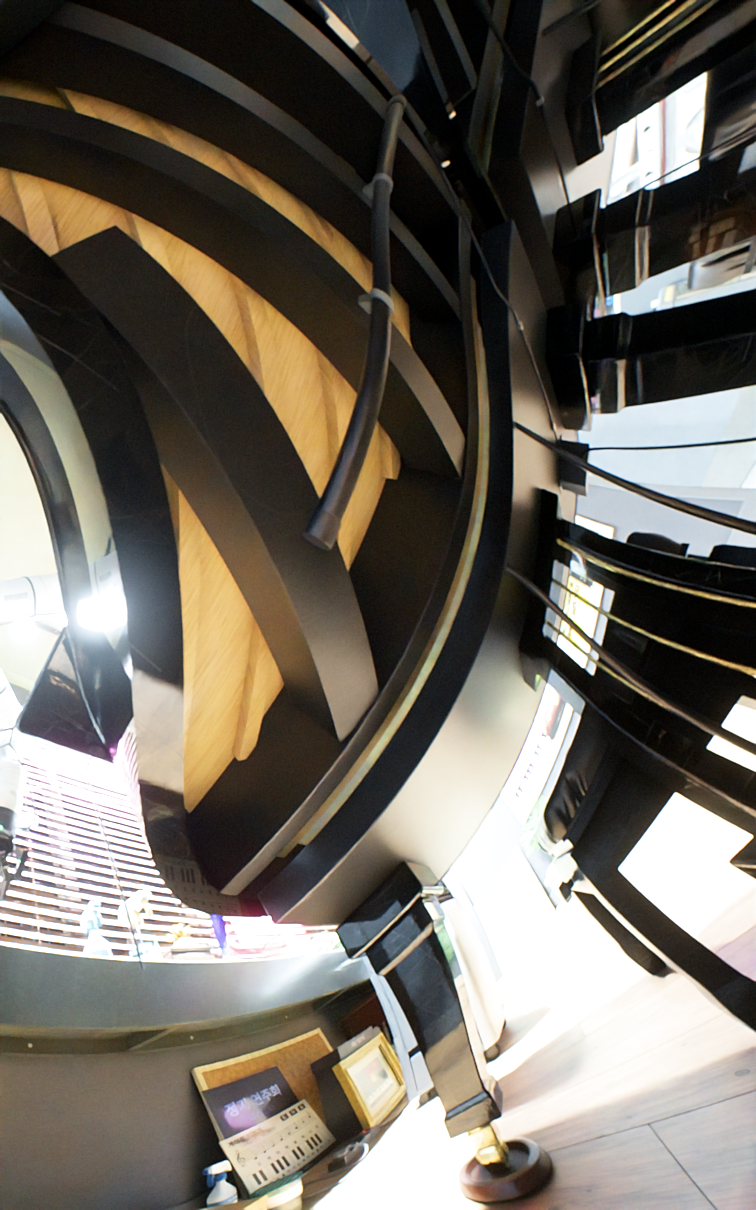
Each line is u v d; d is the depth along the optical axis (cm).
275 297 20.8
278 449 22.4
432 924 29.0
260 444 22.3
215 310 26.4
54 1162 48.7
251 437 22.2
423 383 15.7
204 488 28.3
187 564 37.8
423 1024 19.0
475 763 31.1
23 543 227.9
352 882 38.5
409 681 37.2
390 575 32.5
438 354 14.7
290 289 18.0
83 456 25.0
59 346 19.6
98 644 41.5
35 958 57.0
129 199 16.4
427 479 25.7
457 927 42.6
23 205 19.8
